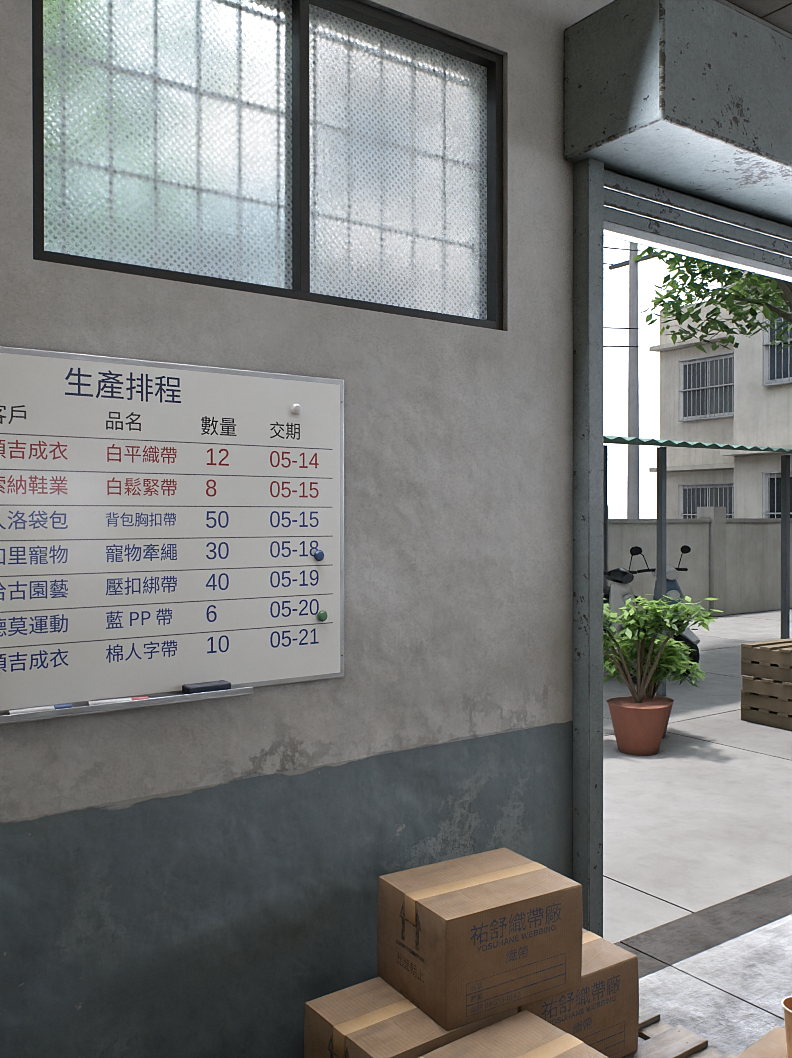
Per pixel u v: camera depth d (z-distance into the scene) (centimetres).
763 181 320.5
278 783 244.2
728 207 345.2
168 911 227.2
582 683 302.5
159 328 225.0
